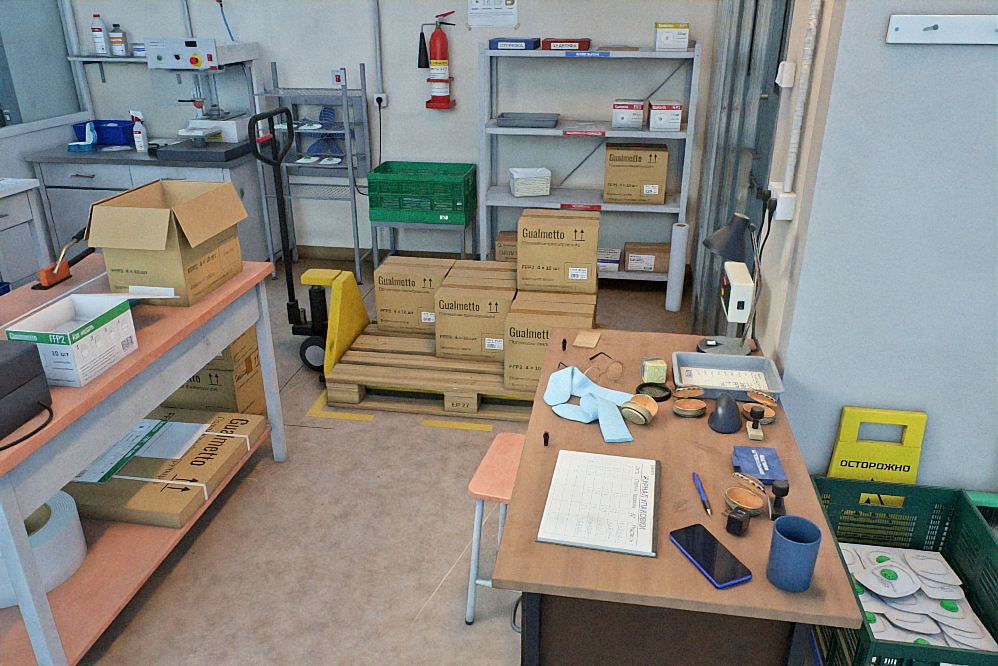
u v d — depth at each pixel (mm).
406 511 2667
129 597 2072
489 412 3264
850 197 1897
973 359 2012
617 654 1436
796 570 1237
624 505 1457
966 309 1962
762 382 1931
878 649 1552
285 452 2959
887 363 2053
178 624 2183
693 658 1411
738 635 1374
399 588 2317
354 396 3312
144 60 4708
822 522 1424
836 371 2084
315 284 3507
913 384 2065
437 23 4447
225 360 2976
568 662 1464
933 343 2011
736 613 1237
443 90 4563
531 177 4549
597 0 4357
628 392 1896
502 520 2380
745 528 1392
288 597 2282
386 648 2103
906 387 2071
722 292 2462
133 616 2211
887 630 1807
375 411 3316
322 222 5170
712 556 1318
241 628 2169
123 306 1947
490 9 4465
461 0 4471
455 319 3390
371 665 2049
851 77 1789
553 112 4643
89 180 4540
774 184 2218
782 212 2117
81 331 1798
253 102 4432
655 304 4486
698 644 1396
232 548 2486
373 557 2446
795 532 1290
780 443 1678
